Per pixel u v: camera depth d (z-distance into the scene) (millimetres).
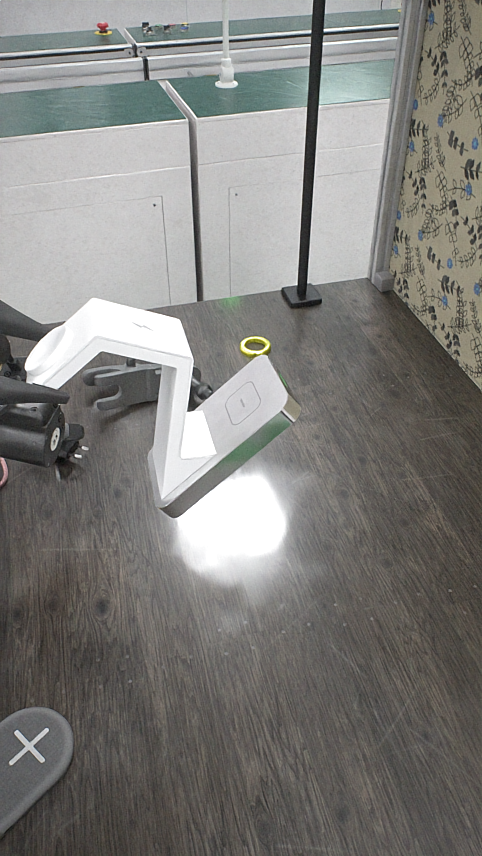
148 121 1697
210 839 608
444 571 825
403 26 1068
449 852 600
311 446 991
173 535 868
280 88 1903
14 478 945
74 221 1790
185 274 1979
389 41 2333
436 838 608
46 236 1793
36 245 1800
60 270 1862
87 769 654
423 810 625
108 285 1931
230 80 1909
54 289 1891
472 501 909
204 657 741
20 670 731
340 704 701
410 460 968
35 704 702
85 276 1894
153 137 1716
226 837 610
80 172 1717
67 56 2244
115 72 2156
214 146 1774
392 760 659
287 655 742
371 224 2057
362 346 1179
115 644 753
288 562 836
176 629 767
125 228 1842
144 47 2294
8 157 1646
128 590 806
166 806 629
